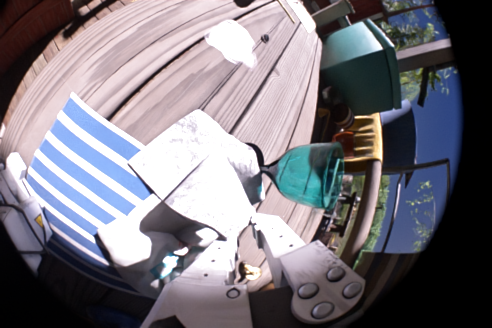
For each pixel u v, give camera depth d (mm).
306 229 335
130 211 138
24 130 70
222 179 132
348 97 471
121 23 157
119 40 156
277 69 321
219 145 198
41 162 82
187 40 210
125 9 159
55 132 101
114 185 134
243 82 257
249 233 223
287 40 381
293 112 331
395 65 236
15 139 56
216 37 239
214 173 139
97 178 124
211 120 196
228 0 276
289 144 311
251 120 254
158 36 186
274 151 277
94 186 120
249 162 198
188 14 217
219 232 68
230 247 58
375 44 286
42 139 89
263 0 363
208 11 241
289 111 322
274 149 277
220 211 88
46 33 418
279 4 423
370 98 394
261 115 269
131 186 145
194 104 204
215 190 117
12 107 270
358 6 1524
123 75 157
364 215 294
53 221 71
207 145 189
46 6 248
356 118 605
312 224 357
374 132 471
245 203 102
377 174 356
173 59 207
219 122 221
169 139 175
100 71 141
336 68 431
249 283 204
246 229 222
